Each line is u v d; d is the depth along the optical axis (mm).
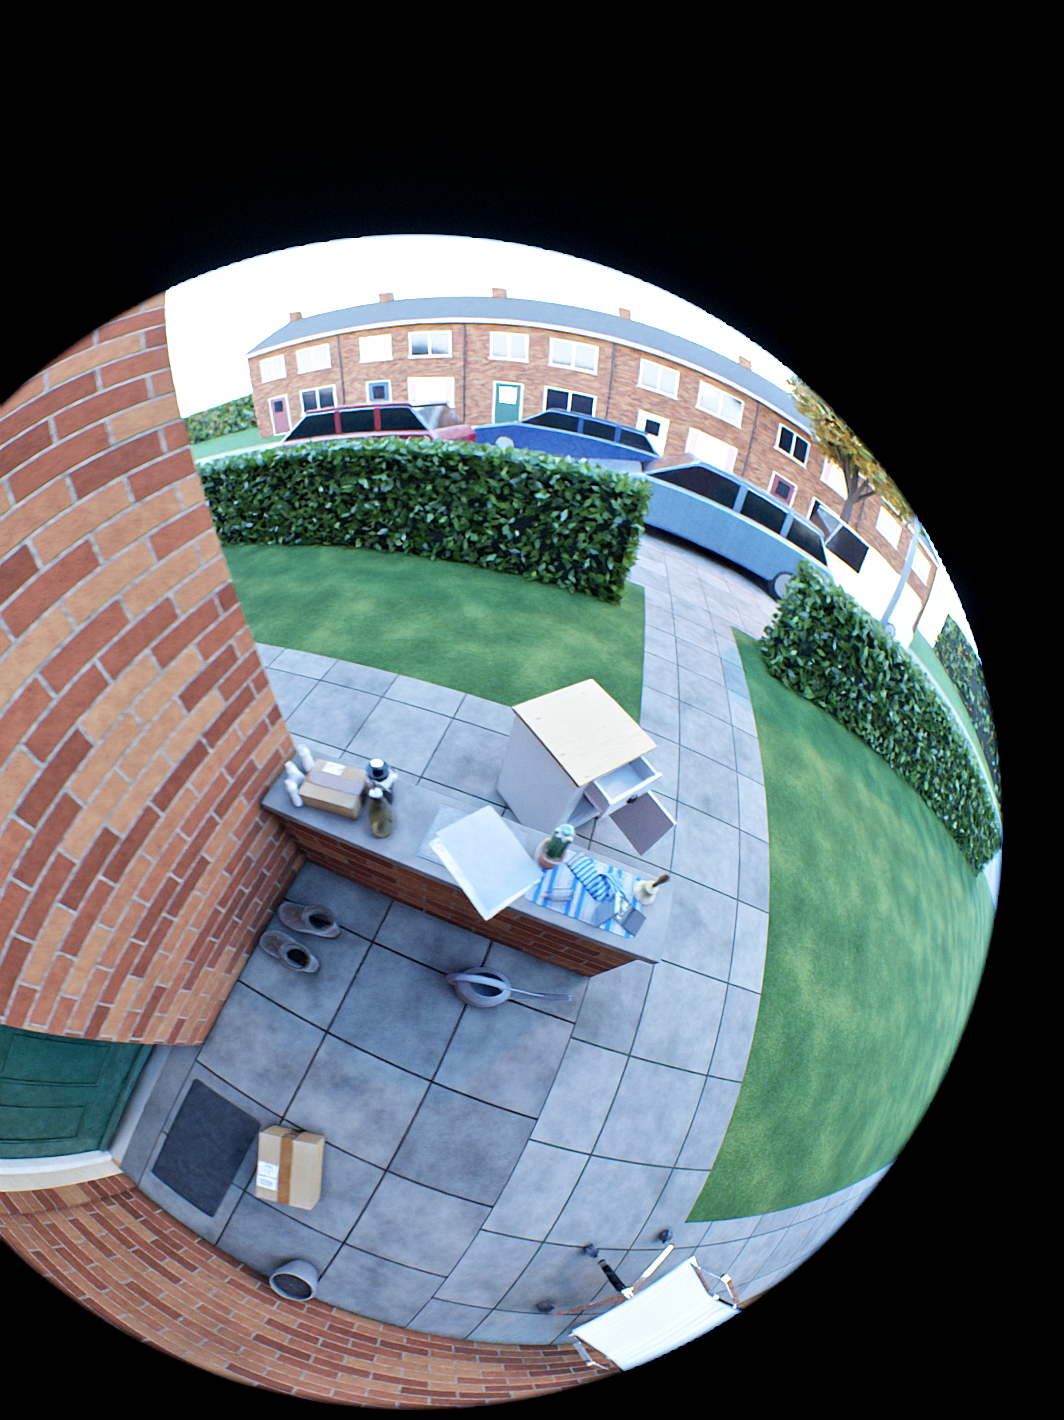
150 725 789
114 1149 1099
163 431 414
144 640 678
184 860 1060
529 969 1570
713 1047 1314
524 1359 430
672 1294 422
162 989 1099
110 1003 872
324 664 2534
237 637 938
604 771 1350
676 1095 1235
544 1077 1347
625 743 1414
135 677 697
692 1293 386
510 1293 815
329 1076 1377
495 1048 1419
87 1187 762
